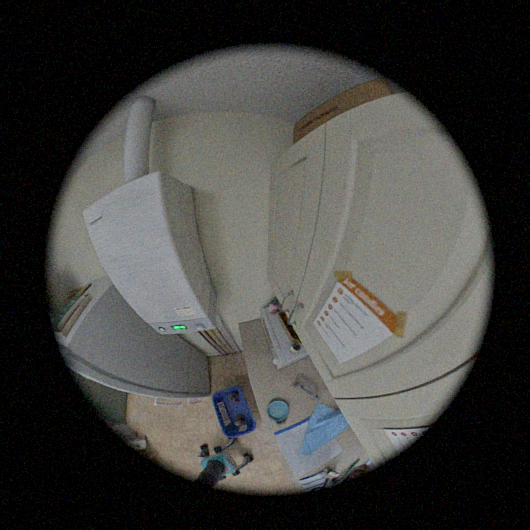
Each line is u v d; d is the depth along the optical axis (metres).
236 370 1.156
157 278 0.256
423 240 0.054
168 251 0.237
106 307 0.171
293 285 0.409
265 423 0.297
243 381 1.032
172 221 0.224
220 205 0.443
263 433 0.444
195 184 0.347
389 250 0.102
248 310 0.926
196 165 0.300
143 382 0.193
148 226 0.179
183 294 0.324
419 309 0.061
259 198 0.487
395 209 0.080
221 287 0.697
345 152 0.109
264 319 0.789
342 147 0.108
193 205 0.382
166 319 0.349
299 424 0.279
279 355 0.544
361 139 0.074
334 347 0.217
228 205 0.457
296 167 0.257
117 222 0.120
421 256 0.059
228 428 0.413
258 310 0.975
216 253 0.565
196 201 0.390
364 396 0.100
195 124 0.176
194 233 0.405
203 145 0.257
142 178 0.111
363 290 0.150
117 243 0.142
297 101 0.135
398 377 0.057
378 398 0.070
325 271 0.242
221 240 0.538
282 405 0.405
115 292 0.247
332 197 0.177
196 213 0.419
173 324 0.383
